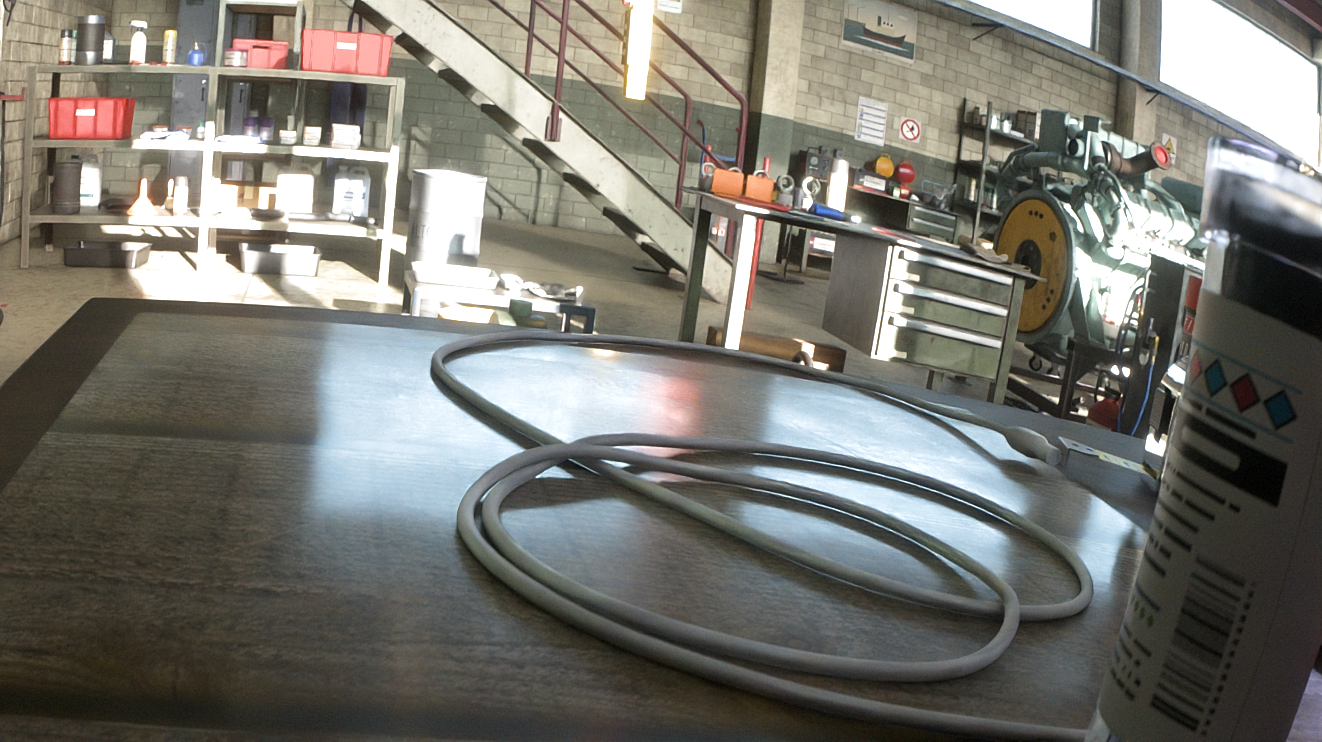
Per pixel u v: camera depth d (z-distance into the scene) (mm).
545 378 409
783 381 459
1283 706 133
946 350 3432
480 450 322
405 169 9496
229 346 413
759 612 240
